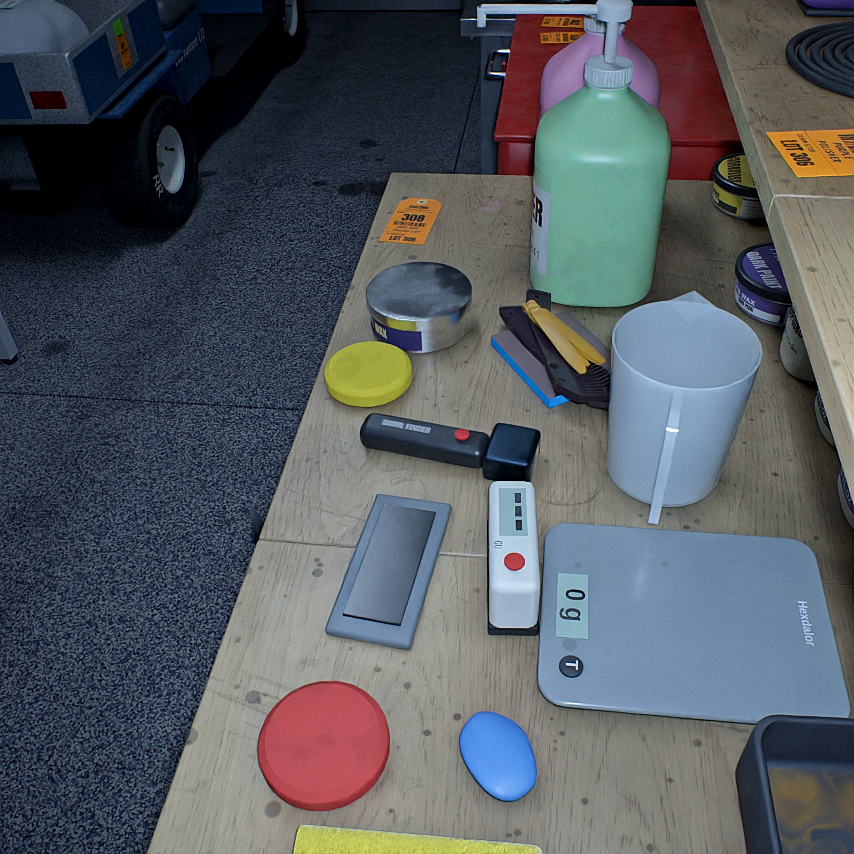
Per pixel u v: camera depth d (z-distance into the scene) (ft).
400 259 3.527
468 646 2.160
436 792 1.886
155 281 8.977
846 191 1.544
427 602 2.265
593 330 3.111
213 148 11.354
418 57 13.528
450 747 1.962
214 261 9.215
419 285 3.099
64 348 8.173
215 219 9.905
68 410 7.488
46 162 8.537
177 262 9.238
